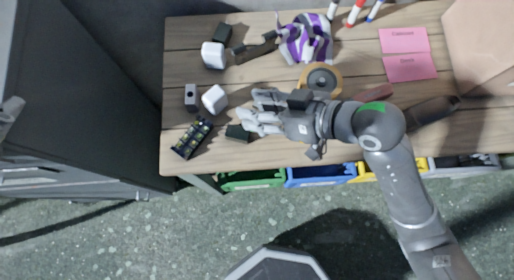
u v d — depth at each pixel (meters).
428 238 0.493
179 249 1.315
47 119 0.522
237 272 1.055
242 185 1.113
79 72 0.631
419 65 0.691
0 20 0.458
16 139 0.452
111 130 0.758
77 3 0.710
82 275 1.282
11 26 0.456
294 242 1.325
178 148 0.614
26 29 0.491
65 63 0.585
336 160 0.624
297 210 1.369
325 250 1.317
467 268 0.405
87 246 1.317
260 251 1.083
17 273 1.285
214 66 0.673
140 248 1.315
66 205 1.371
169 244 1.320
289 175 1.106
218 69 0.689
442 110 0.630
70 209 1.366
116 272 1.286
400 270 1.293
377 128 0.355
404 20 0.732
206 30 0.721
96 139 0.681
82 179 0.735
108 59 0.768
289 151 0.629
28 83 0.484
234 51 0.633
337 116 0.396
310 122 0.409
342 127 0.388
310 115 0.415
